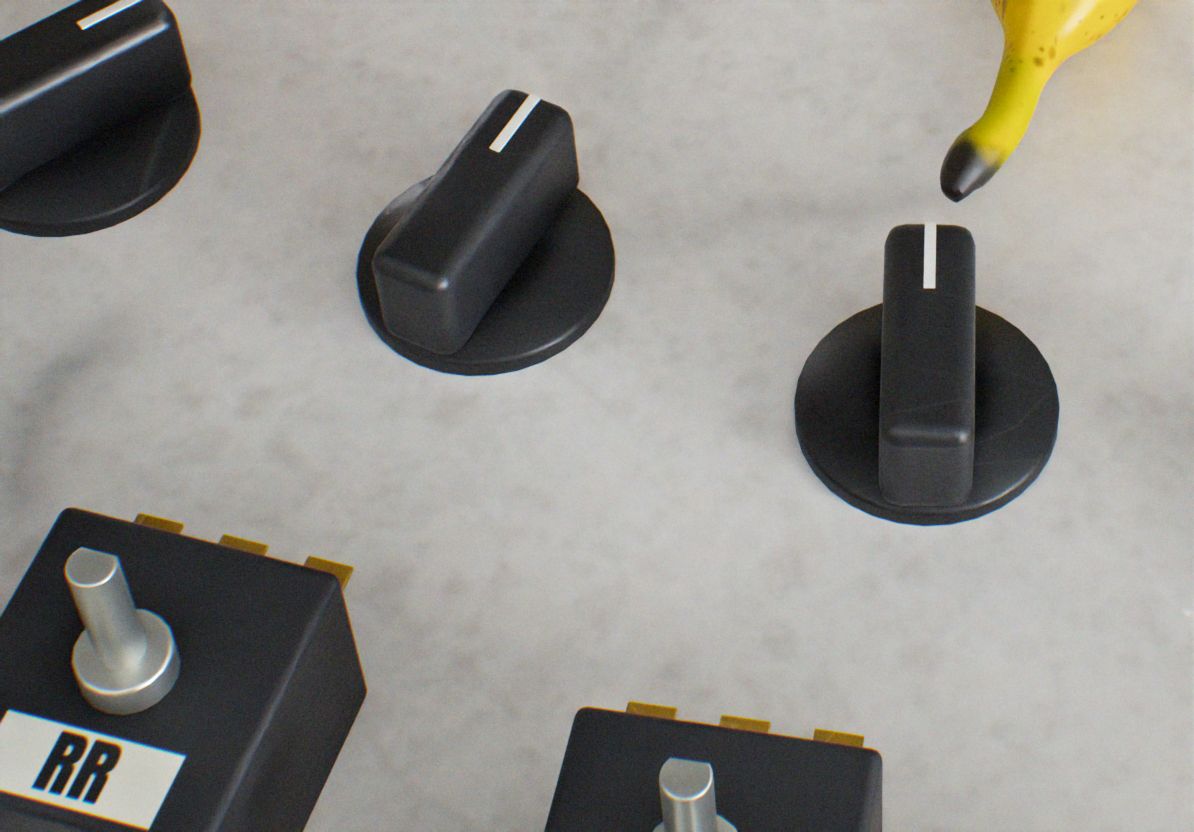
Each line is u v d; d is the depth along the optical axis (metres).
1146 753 0.391
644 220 0.449
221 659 0.366
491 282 0.428
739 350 0.433
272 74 0.467
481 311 0.428
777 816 0.352
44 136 0.444
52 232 0.445
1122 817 0.385
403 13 0.476
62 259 0.443
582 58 0.470
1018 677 0.398
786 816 0.352
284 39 0.472
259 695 0.362
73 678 0.364
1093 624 0.404
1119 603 0.406
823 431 0.419
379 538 0.412
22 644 0.367
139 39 0.445
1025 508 0.416
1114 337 0.435
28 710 0.361
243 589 0.372
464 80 0.467
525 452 0.421
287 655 0.366
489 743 0.392
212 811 0.352
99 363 0.431
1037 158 0.457
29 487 0.417
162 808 0.353
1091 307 0.439
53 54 0.440
